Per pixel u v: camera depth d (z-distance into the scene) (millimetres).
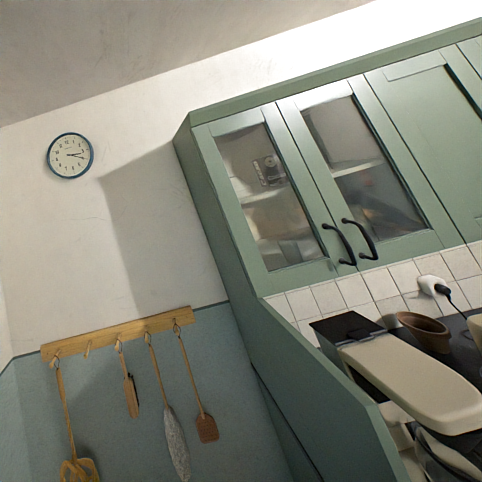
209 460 748
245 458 737
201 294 844
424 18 932
